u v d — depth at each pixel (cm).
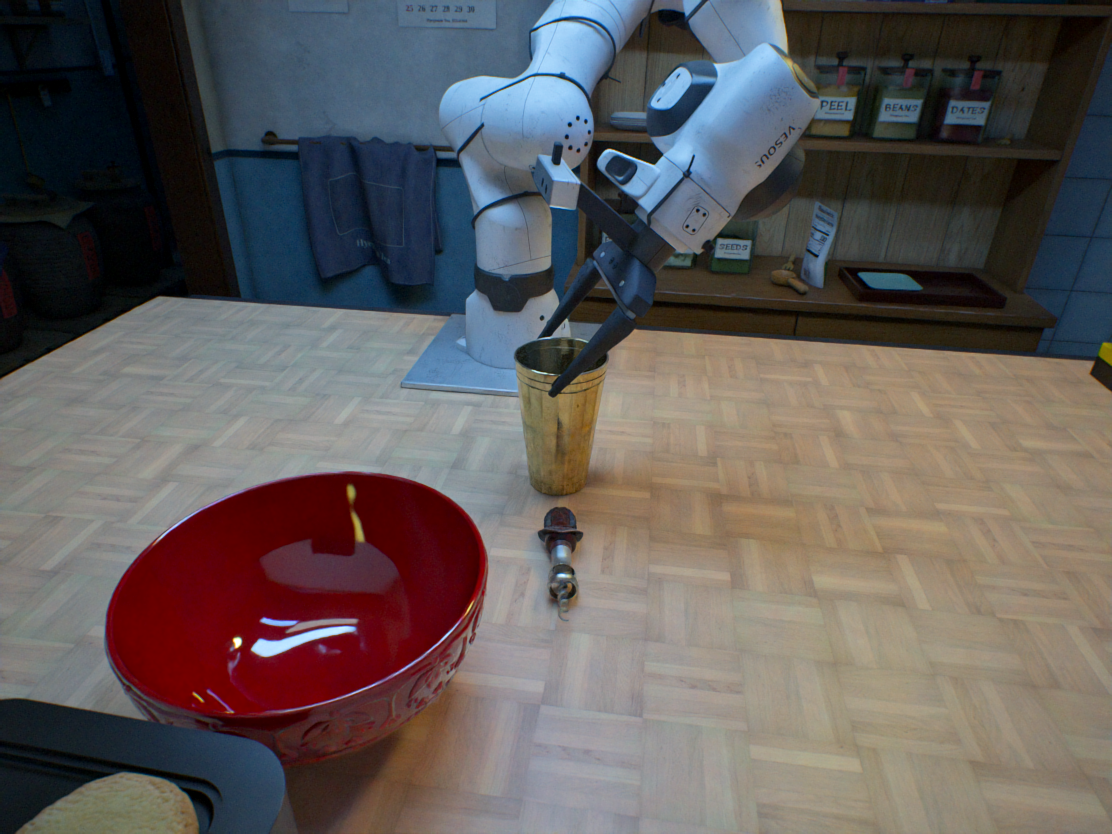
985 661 60.0
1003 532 75.7
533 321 105.2
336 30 196.3
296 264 231.8
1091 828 47.5
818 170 193.5
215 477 81.8
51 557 69.2
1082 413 100.0
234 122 212.7
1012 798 49.3
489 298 103.5
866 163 190.9
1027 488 83.1
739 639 61.6
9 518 74.4
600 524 75.5
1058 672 59.1
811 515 77.7
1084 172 184.9
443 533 59.2
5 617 62.2
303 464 84.6
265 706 53.1
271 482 60.0
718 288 179.2
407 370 108.0
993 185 188.9
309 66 201.9
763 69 61.0
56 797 27.9
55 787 28.2
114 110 393.8
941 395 104.1
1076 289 198.9
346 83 202.6
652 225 66.6
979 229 194.5
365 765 50.5
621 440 90.9
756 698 56.2
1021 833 47.1
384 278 229.5
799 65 182.3
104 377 103.9
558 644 60.7
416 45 195.1
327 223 216.0
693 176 63.6
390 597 61.4
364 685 55.1
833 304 171.6
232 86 207.7
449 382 102.3
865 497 80.9
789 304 173.2
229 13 198.3
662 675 58.1
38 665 57.7
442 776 49.9
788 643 61.4
